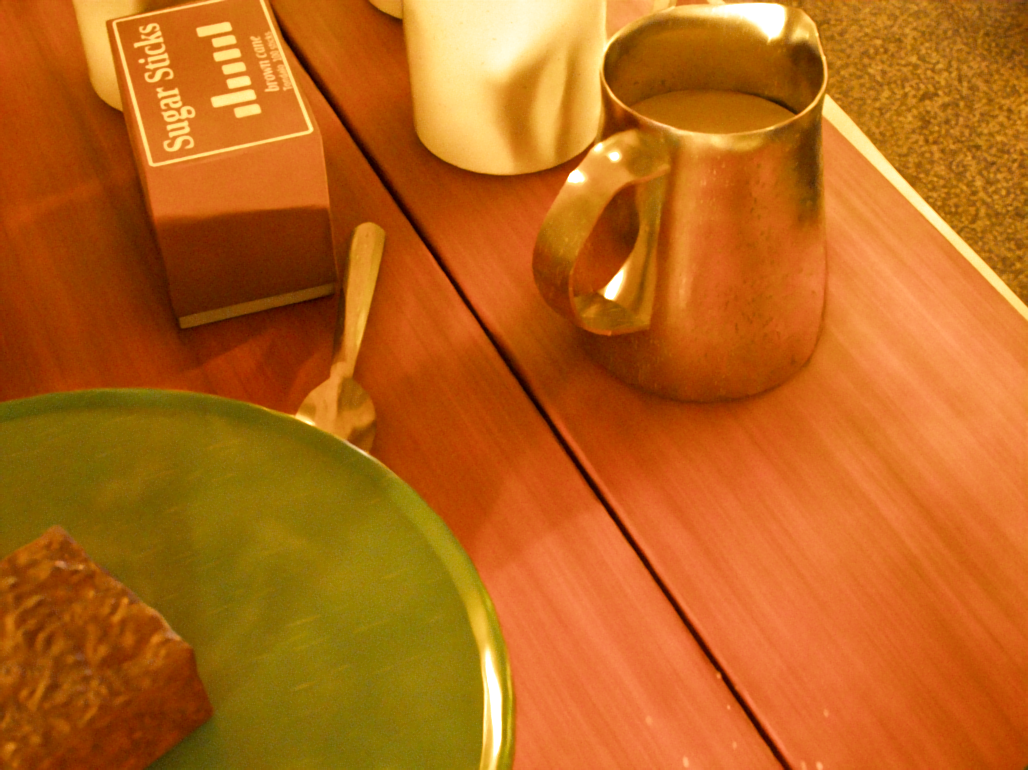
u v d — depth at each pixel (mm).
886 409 627
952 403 628
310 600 466
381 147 738
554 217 566
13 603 432
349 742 435
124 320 669
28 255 697
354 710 442
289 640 457
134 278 685
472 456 617
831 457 612
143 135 625
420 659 452
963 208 2081
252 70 651
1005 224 2059
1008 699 540
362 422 622
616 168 564
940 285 672
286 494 492
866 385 636
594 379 641
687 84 631
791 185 580
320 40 794
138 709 415
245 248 645
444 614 462
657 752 531
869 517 592
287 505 489
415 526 483
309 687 447
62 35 804
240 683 448
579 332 650
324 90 771
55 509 490
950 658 551
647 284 601
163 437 508
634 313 611
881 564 578
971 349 647
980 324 656
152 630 427
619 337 623
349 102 761
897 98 2234
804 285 611
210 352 656
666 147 565
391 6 797
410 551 477
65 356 656
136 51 662
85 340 662
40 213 715
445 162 730
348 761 431
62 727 406
